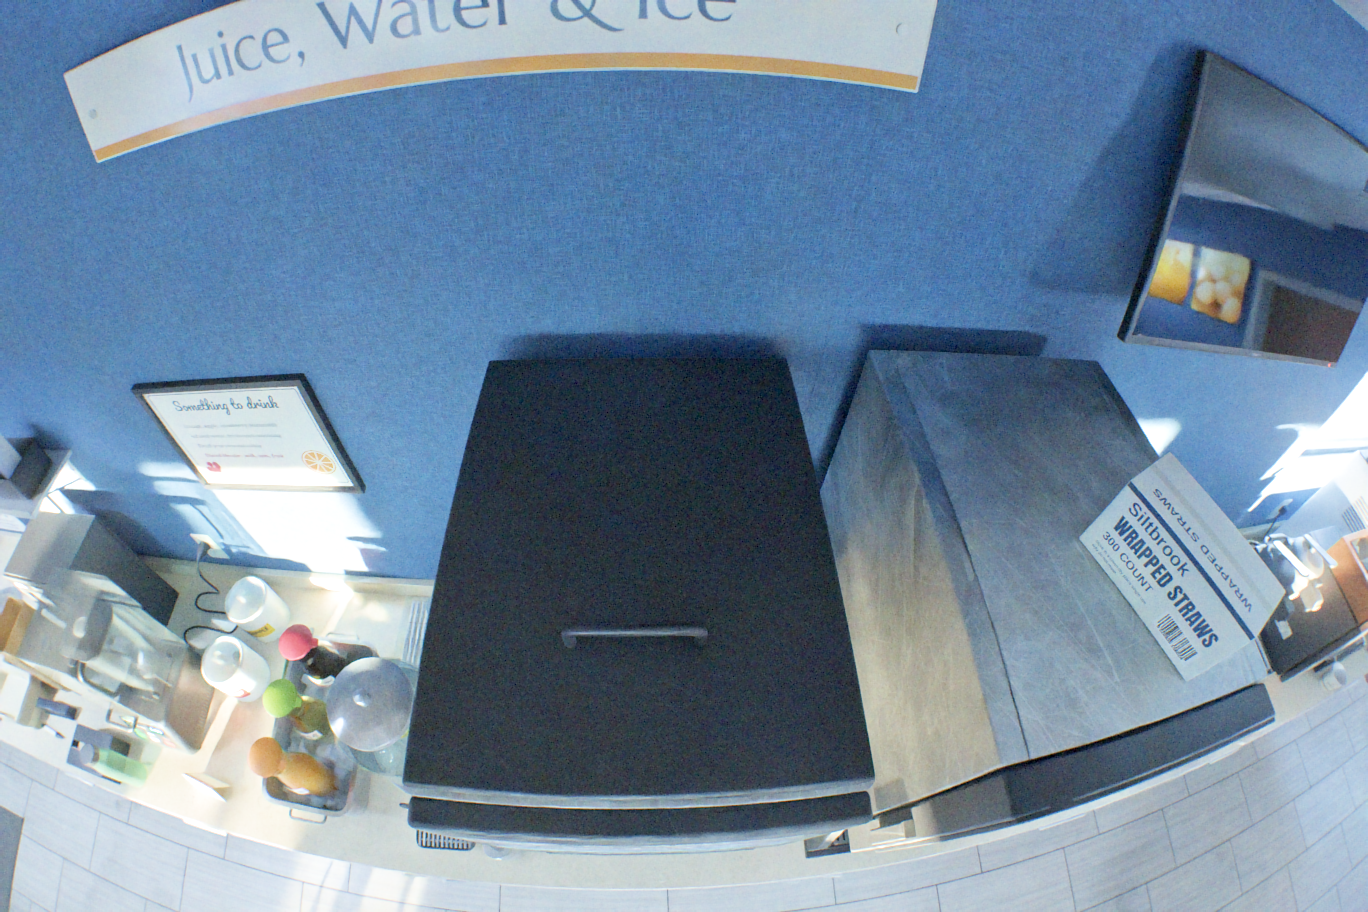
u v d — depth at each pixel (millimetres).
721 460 664
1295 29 400
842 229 701
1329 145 475
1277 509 1425
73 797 1419
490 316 779
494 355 832
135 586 1105
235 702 1117
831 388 915
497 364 759
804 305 791
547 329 803
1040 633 496
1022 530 579
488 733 449
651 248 715
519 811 422
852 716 472
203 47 425
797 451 677
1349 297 628
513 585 548
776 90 565
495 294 752
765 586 560
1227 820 1588
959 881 1628
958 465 639
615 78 549
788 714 474
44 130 436
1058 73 525
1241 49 448
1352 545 1005
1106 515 526
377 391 870
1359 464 1057
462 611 525
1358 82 419
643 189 653
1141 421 1016
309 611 1312
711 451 672
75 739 879
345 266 694
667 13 483
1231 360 883
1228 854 1481
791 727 466
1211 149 509
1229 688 434
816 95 569
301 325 758
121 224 576
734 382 751
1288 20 395
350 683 779
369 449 975
